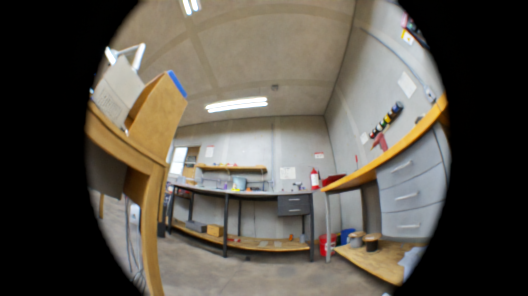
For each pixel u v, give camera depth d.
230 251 1.306
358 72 1.117
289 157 2.310
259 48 1.428
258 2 0.827
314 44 1.299
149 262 0.153
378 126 0.850
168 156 2.636
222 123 2.872
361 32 0.759
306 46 1.350
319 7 0.796
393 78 0.563
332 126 2.229
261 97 1.870
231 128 2.766
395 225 0.244
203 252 1.055
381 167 0.427
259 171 2.227
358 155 1.359
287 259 1.135
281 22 1.072
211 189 1.452
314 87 2.010
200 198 2.087
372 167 0.469
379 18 0.376
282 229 1.745
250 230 1.779
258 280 0.681
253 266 0.952
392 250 0.335
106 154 0.196
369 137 1.024
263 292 0.509
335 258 0.898
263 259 1.154
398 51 0.373
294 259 1.114
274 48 1.426
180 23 0.831
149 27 0.598
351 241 0.800
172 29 0.854
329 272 0.658
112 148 0.132
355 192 1.370
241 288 0.536
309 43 1.300
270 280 0.686
